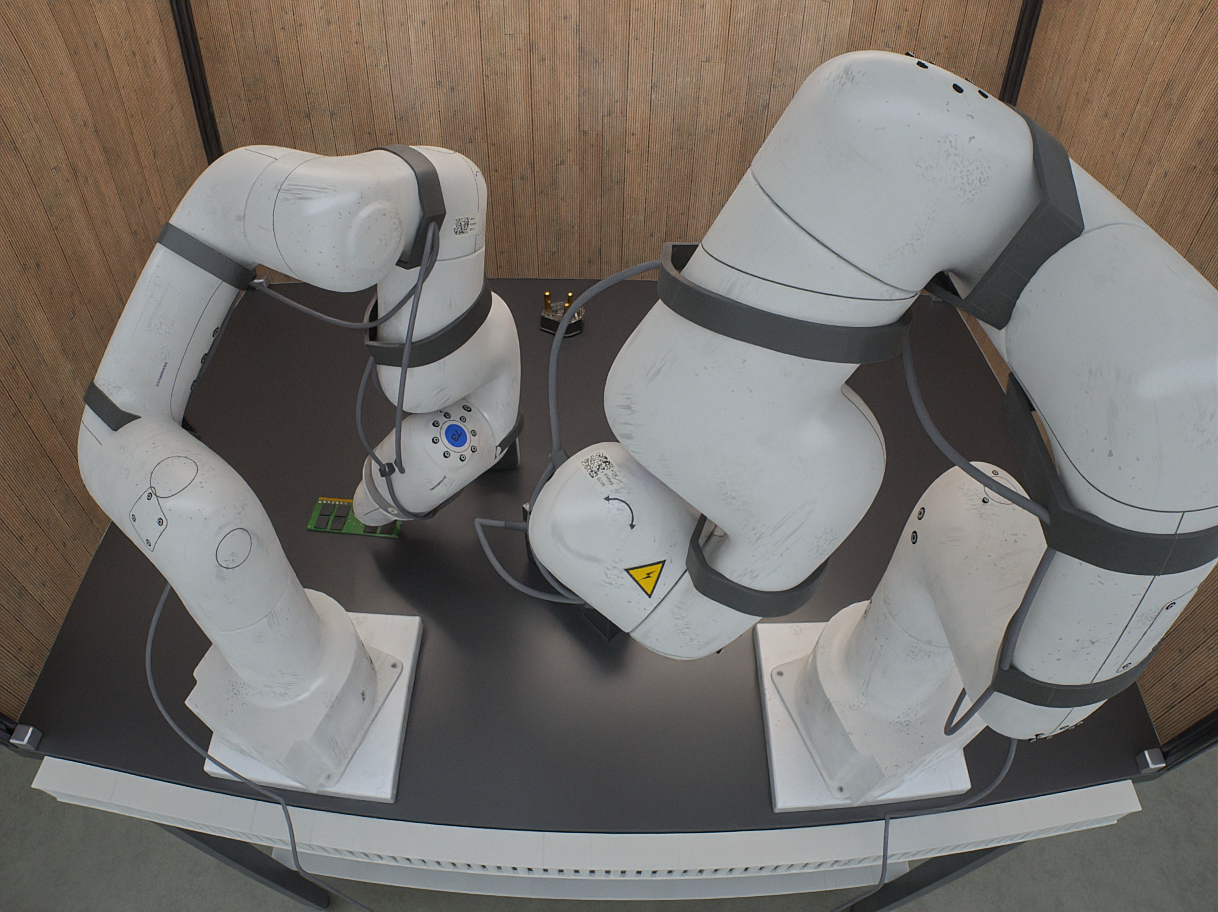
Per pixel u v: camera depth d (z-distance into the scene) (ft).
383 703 1.861
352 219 1.236
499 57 2.690
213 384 2.891
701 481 0.928
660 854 1.654
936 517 1.276
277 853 3.405
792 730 1.835
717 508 0.945
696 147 2.982
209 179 1.338
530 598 2.194
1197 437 0.531
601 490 1.084
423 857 1.622
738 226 0.793
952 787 1.691
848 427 0.890
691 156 3.014
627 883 3.432
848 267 0.731
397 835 1.659
